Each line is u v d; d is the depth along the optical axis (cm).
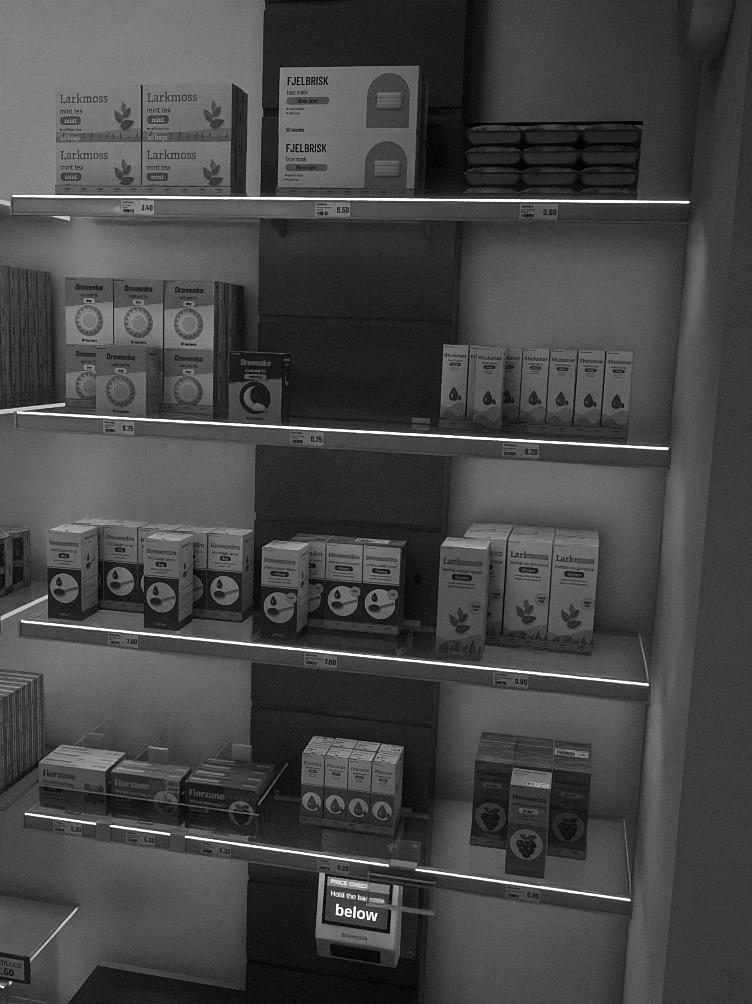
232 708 173.0
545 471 155.9
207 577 153.5
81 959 187.0
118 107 138.4
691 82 143.5
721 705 106.1
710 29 114.1
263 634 145.8
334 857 145.6
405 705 157.9
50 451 172.8
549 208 126.1
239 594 152.5
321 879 155.3
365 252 148.7
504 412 138.6
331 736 161.3
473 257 153.4
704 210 124.9
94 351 150.1
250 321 162.1
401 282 148.2
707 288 116.2
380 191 133.2
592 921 165.3
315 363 152.7
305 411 154.2
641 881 146.0
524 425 138.2
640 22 143.7
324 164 134.2
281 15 146.1
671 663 126.6
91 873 183.8
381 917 153.2
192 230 161.8
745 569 103.6
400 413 151.2
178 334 147.2
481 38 148.4
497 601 145.2
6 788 162.2
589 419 136.5
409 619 155.7
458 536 160.3
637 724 158.9
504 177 131.5
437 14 141.6
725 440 102.1
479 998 171.5
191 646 145.3
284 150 135.0
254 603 160.6
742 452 101.9
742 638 104.7
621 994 166.1
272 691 162.2
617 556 155.6
